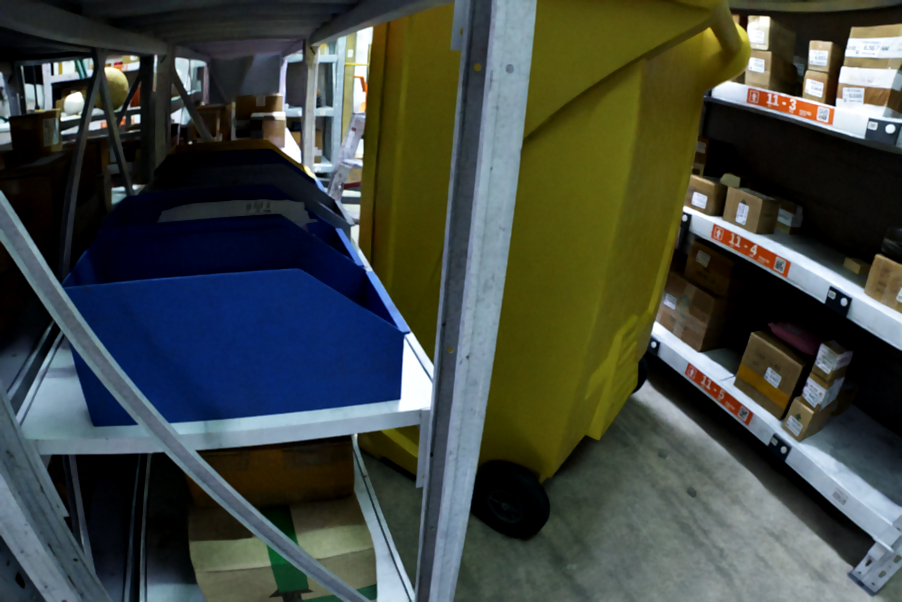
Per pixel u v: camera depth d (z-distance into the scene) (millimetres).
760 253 1301
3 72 981
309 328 460
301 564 515
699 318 1652
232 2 729
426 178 1022
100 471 903
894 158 1174
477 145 419
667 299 1803
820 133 1437
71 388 458
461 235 448
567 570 1064
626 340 1271
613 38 720
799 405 1198
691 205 1589
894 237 937
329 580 543
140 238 510
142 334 401
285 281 433
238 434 455
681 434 1561
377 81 1003
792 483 1301
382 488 1282
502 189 380
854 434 1208
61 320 318
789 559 1018
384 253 1128
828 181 1443
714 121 1952
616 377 1250
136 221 655
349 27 803
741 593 943
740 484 1322
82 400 445
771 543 1082
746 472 1372
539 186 902
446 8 876
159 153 1327
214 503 644
